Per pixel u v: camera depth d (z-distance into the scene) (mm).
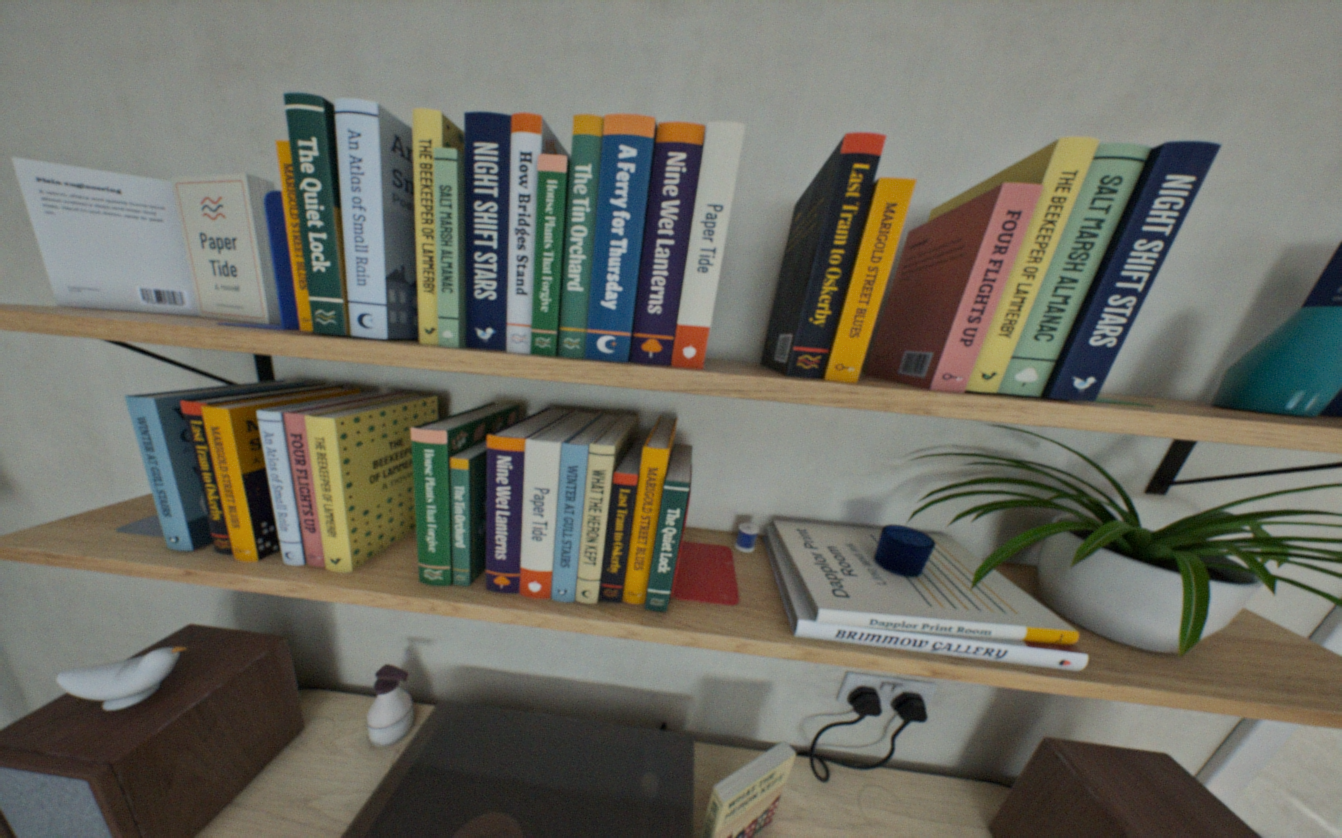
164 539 457
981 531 560
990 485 539
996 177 322
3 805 444
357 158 304
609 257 307
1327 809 1043
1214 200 426
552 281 316
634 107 443
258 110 474
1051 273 293
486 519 435
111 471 651
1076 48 398
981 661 377
